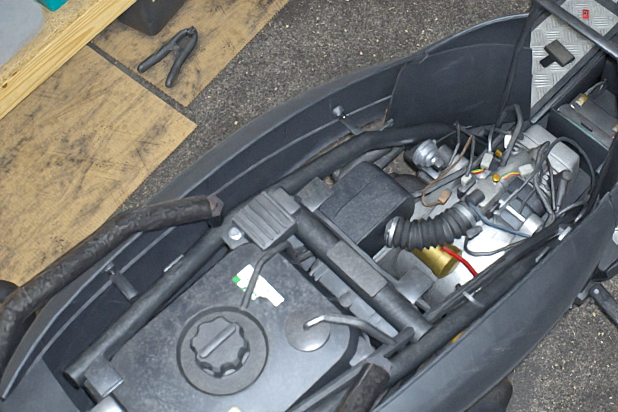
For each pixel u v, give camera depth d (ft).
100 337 3.347
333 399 3.308
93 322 3.645
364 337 3.633
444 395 3.260
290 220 3.694
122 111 6.662
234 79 6.848
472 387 3.339
